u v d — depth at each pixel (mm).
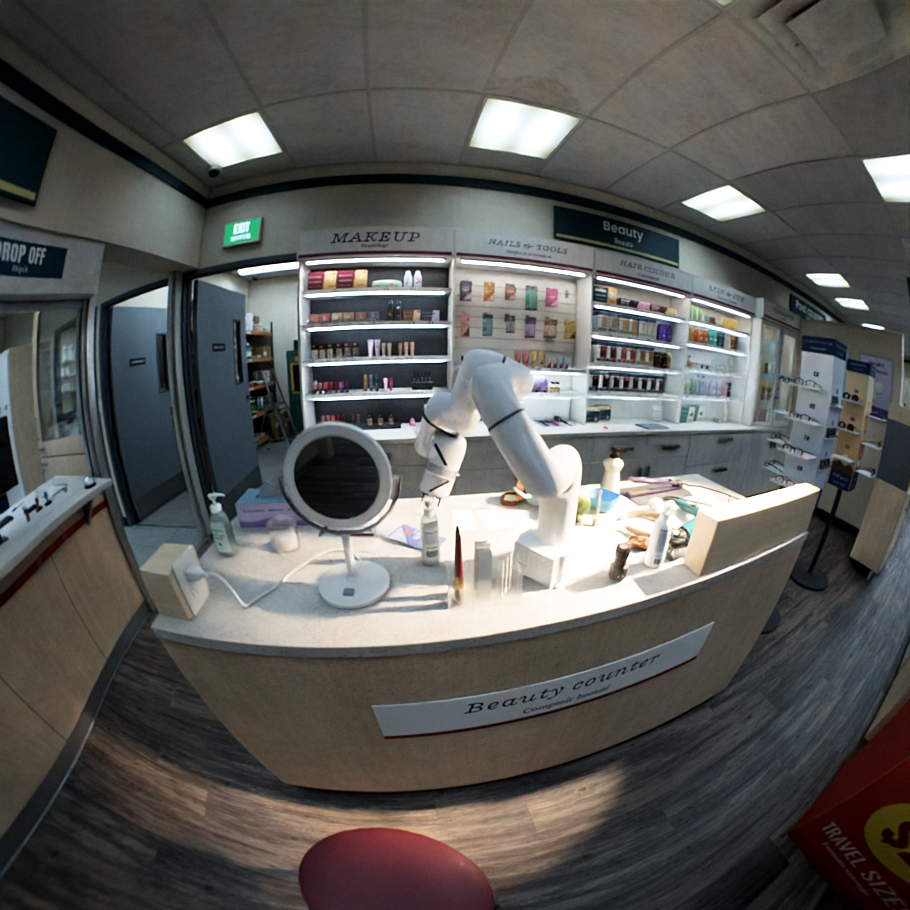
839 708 615
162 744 519
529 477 565
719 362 2697
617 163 1741
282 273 4578
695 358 2835
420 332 2252
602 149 1598
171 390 1822
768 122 701
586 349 2345
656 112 1067
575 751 813
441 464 780
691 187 1809
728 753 747
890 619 894
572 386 2605
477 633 534
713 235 2535
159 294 2347
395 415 2377
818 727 604
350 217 1914
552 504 661
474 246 1905
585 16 450
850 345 2037
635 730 873
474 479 2198
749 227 2128
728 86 595
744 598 757
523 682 608
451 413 732
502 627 549
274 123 1071
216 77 426
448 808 712
